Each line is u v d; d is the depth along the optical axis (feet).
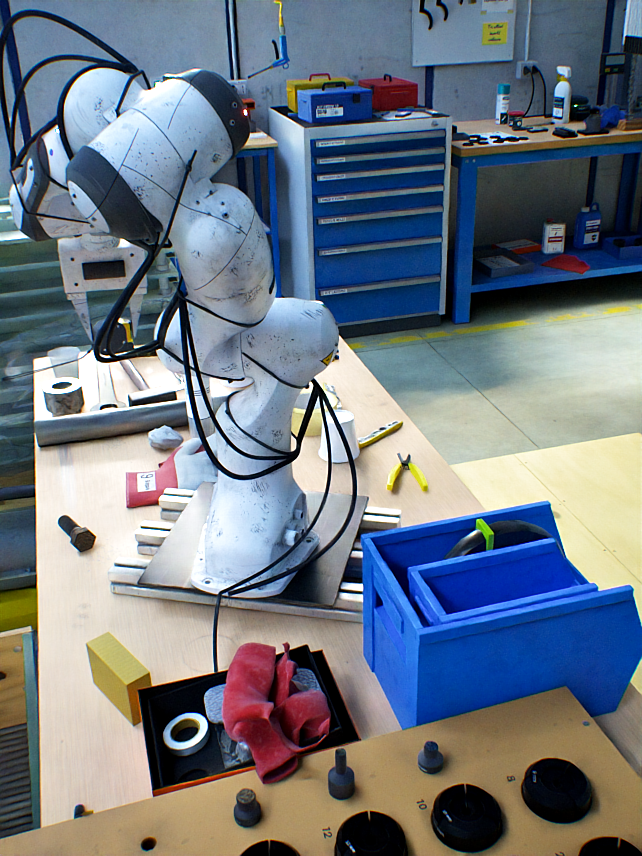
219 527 4.297
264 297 3.633
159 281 10.160
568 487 9.982
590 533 9.188
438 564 3.584
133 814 3.096
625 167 17.533
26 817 5.897
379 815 2.977
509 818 3.037
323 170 13.700
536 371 13.775
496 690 3.491
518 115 15.554
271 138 14.494
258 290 3.553
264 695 3.397
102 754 3.624
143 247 3.392
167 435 5.801
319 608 4.297
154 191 3.152
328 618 4.303
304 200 13.923
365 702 3.833
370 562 3.729
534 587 3.783
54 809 3.395
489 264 16.303
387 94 14.434
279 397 4.116
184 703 3.692
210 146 3.210
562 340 14.830
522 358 14.228
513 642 3.399
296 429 5.963
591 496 9.805
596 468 10.327
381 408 6.302
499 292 16.994
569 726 3.387
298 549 4.505
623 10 16.250
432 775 3.205
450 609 3.707
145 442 5.961
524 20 15.842
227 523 4.290
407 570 3.930
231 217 3.244
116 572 4.468
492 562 3.643
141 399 6.239
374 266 14.627
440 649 3.310
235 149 3.311
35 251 9.799
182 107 3.152
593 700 3.677
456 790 3.056
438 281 15.064
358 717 3.758
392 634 3.668
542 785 3.064
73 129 3.366
